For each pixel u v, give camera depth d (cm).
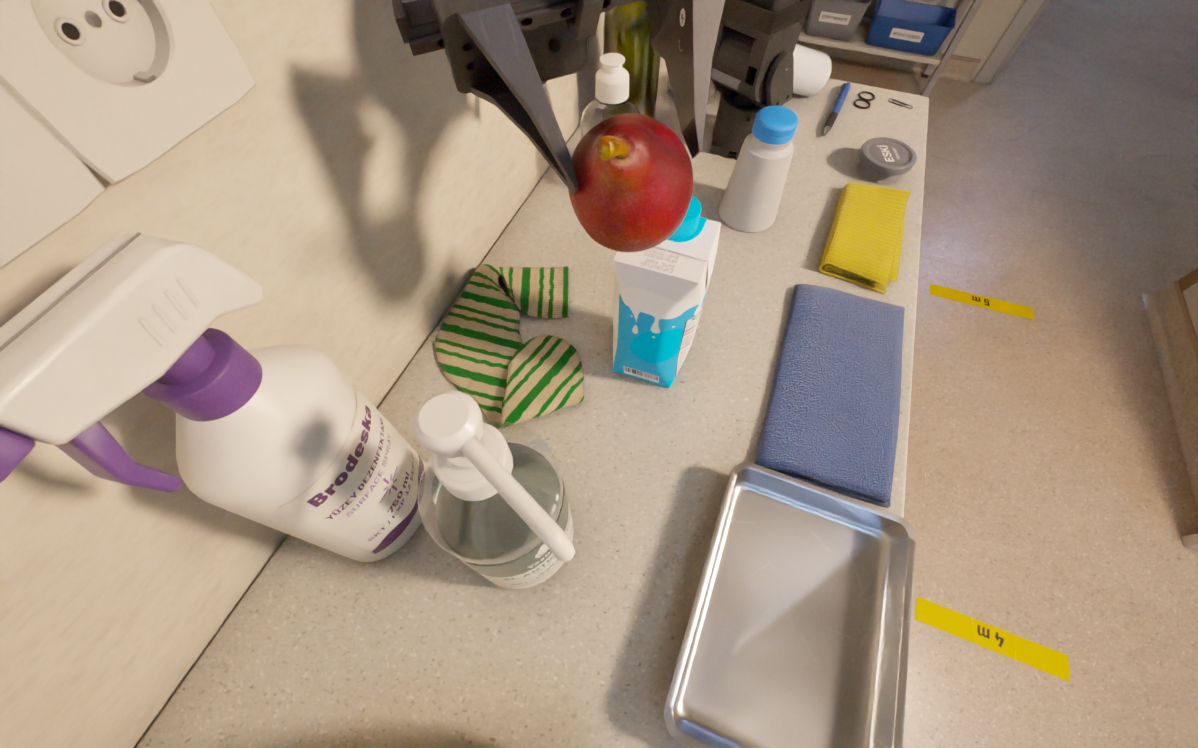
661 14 24.1
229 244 24.0
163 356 16.0
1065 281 151.0
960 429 124.2
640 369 38.5
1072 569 106.5
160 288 15.5
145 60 18.6
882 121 60.7
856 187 51.8
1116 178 177.6
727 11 43.7
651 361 36.5
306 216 27.7
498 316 43.9
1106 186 175.2
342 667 29.8
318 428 21.5
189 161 21.2
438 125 35.9
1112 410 127.2
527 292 45.5
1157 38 233.4
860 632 30.6
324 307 31.1
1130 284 150.4
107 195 18.9
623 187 21.4
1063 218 166.2
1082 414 126.6
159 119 18.9
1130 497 115.0
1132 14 246.6
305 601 31.8
